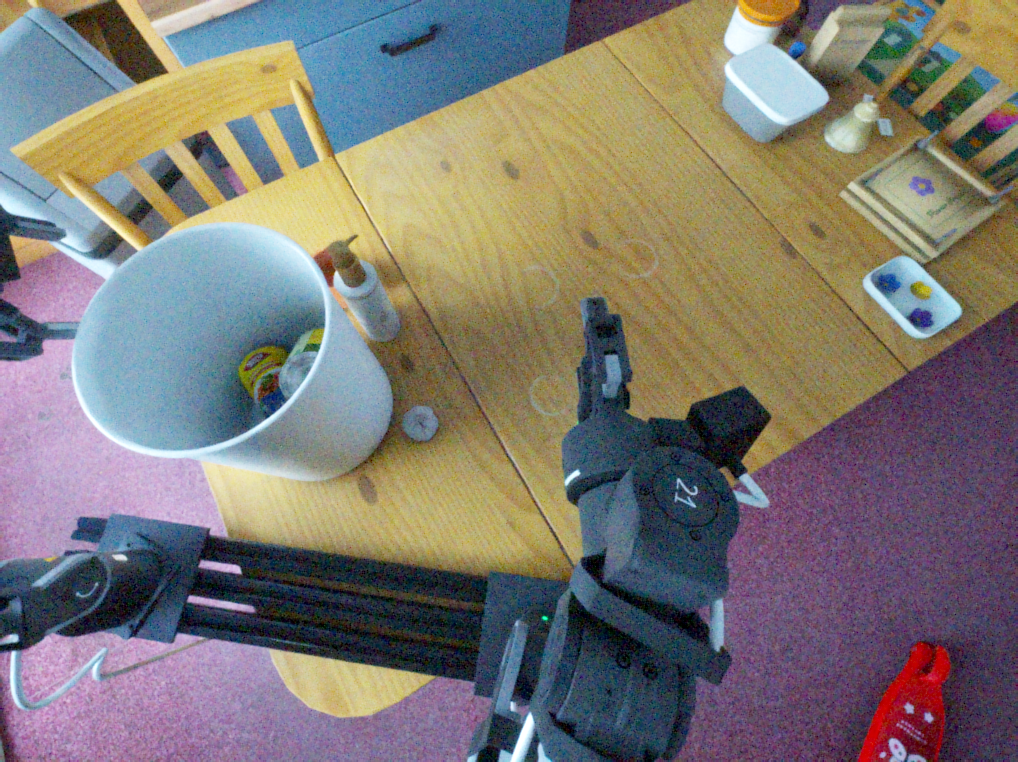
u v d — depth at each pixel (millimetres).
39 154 653
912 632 1223
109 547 573
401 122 1277
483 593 561
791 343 691
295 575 594
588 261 741
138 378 456
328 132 1188
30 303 1578
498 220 769
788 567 1278
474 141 826
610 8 2030
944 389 1441
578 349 692
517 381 676
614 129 831
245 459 423
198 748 1156
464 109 851
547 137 827
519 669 393
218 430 566
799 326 700
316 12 947
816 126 829
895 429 1402
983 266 731
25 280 1609
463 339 699
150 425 439
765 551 1293
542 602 547
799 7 867
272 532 612
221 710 1183
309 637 543
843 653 1209
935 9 1188
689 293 720
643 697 219
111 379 421
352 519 616
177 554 569
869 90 857
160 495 1362
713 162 809
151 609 549
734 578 1271
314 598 557
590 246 751
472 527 610
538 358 688
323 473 580
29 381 1485
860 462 1370
